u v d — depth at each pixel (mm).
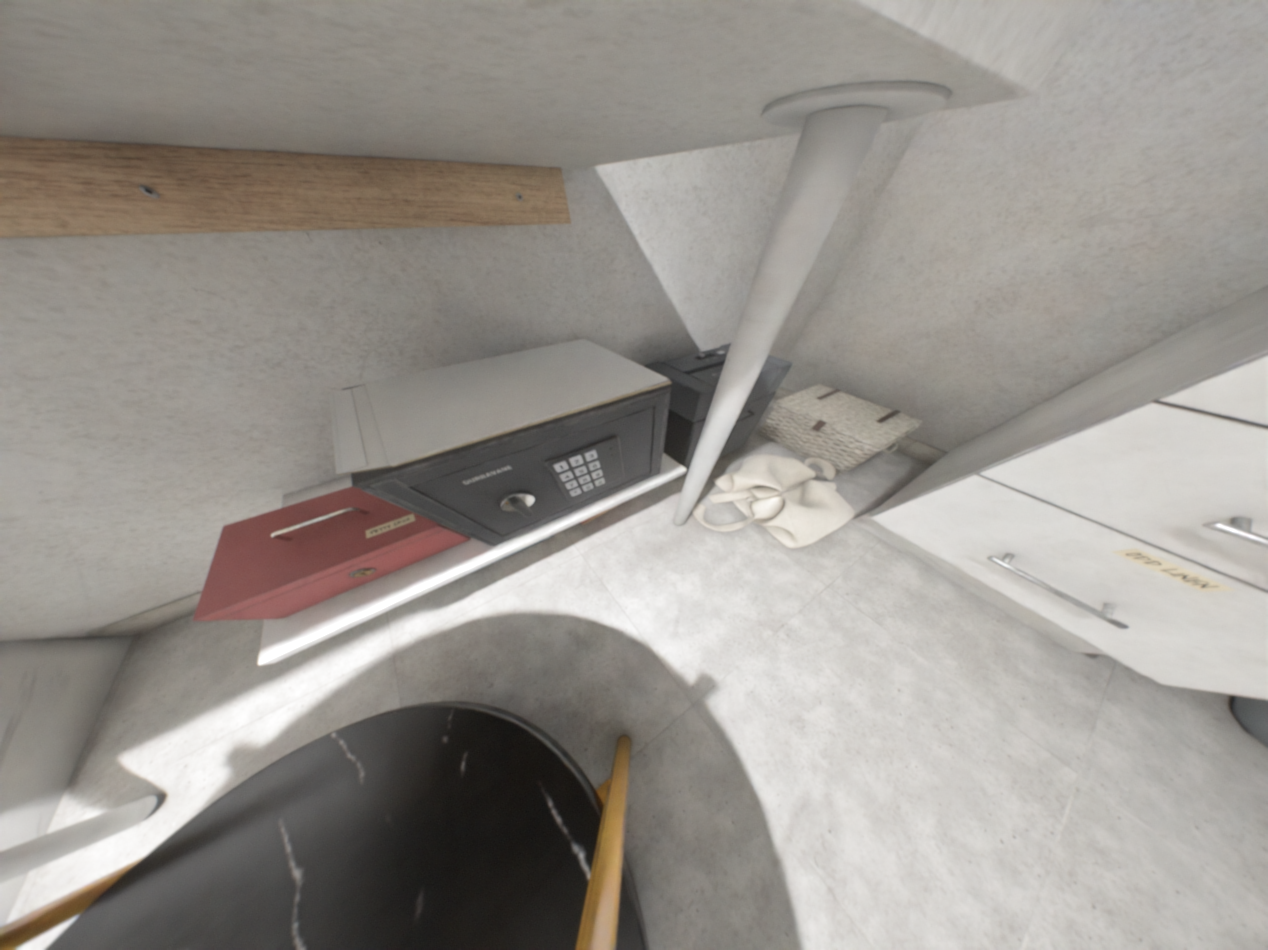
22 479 325
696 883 356
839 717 472
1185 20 376
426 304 390
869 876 360
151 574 489
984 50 97
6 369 266
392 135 189
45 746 423
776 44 85
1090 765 431
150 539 445
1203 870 363
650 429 381
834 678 511
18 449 307
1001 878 359
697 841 380
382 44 84
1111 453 326
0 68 98
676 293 590
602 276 483
